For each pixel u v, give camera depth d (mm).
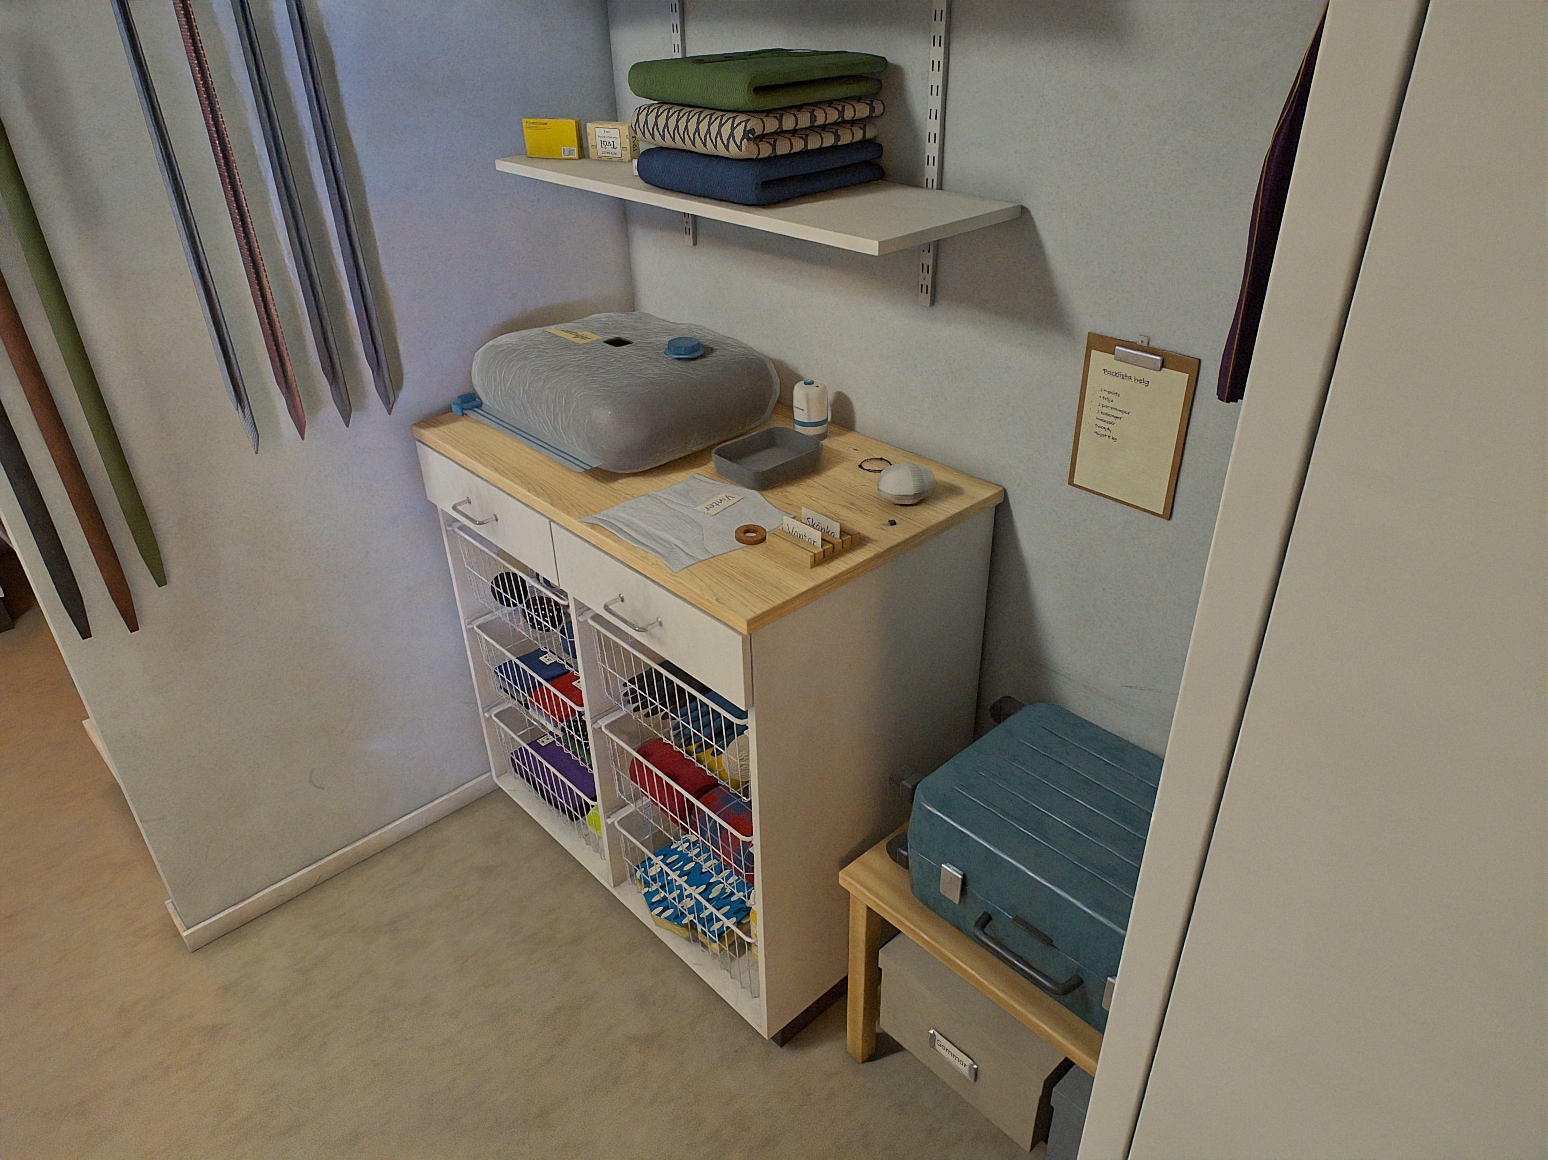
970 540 1719
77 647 1788
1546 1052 224
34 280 1529
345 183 1712
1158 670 1629
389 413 1927
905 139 1617
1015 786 1552
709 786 1901
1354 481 210
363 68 1762
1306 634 229
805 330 1936
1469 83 173
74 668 1797
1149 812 1498
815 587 1472
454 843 2386
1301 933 259
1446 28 173
